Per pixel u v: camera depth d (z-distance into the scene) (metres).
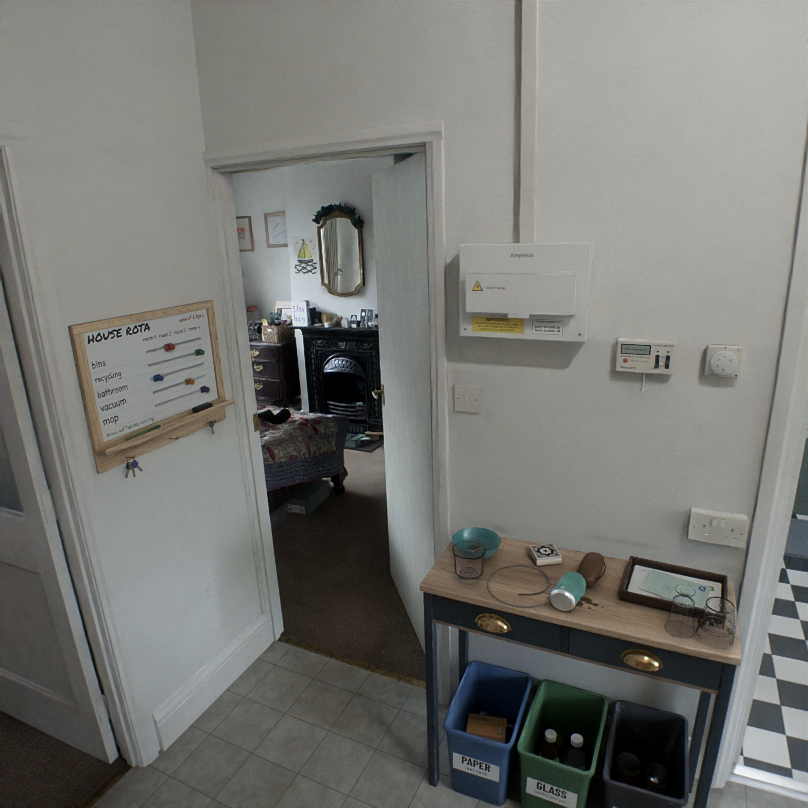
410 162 1.869
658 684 1.784
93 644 1.824
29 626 1.899
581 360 1.610
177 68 1.808
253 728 2.098
